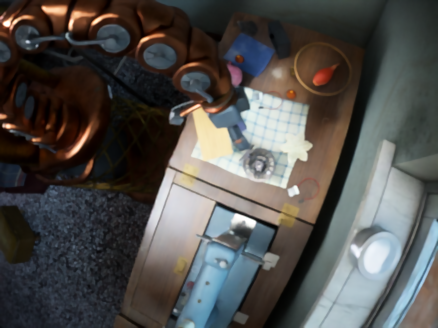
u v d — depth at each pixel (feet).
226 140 2.265
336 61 2.298
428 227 1.050
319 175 2.249
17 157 2.323
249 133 2.435
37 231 6.135
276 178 2.336
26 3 0.751
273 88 2.425
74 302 5.623
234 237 1.974
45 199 6.116
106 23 0.881
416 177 1.236
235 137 1.709
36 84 2.761
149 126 4.744
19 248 5.230
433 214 1.038
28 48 0.880
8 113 1.337
